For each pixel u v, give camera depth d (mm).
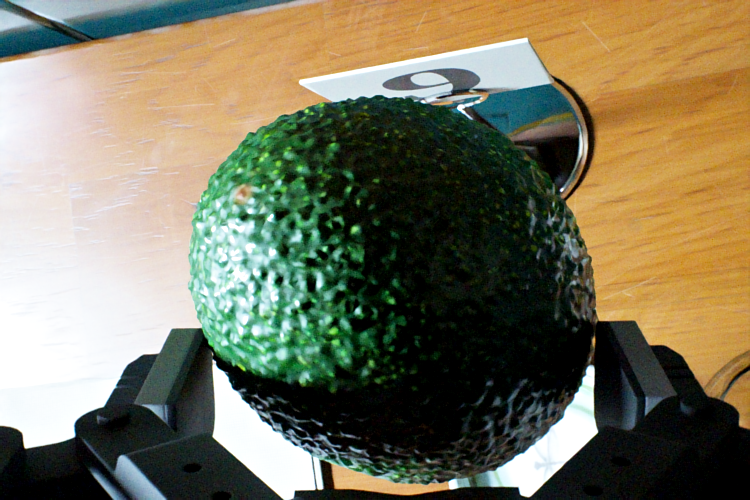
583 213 540
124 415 178
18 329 611
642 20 537
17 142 615
